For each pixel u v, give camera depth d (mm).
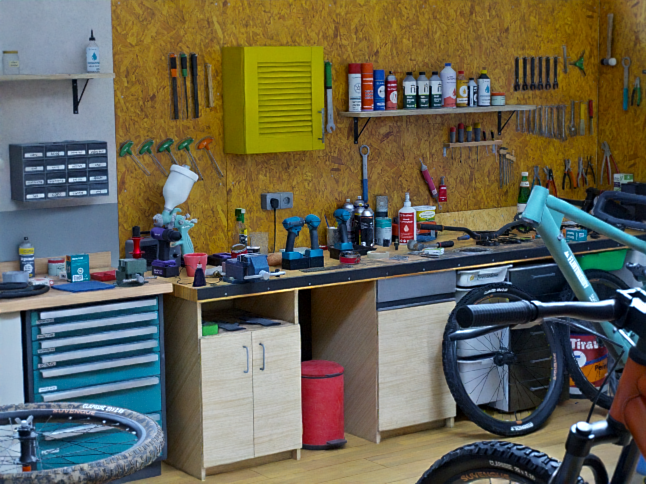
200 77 6571
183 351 6040
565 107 7925
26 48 6068
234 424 6049
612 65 7962
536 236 7246
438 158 7447
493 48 7587
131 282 5793
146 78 6410
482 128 7602
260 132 6560
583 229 7367
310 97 6701
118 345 5845
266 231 6871
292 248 6349
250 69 6490
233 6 6633
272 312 6345
